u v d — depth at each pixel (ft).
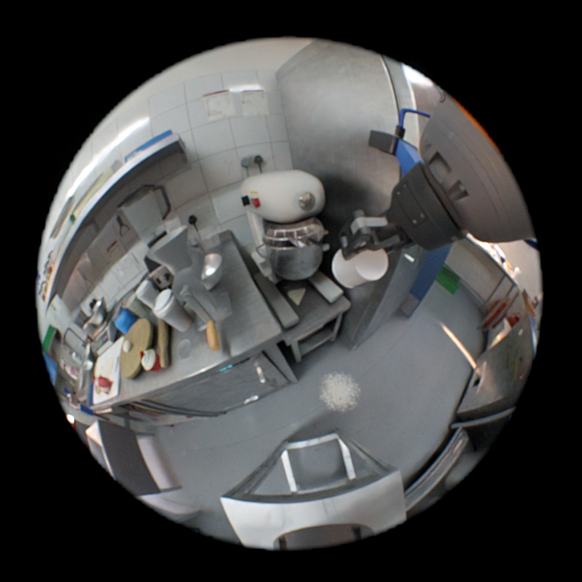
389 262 1.480
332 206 1.897
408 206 0.244
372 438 1.889
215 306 1.297
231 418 2.697
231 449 2.057
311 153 1.537
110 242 1.117
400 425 1.859
